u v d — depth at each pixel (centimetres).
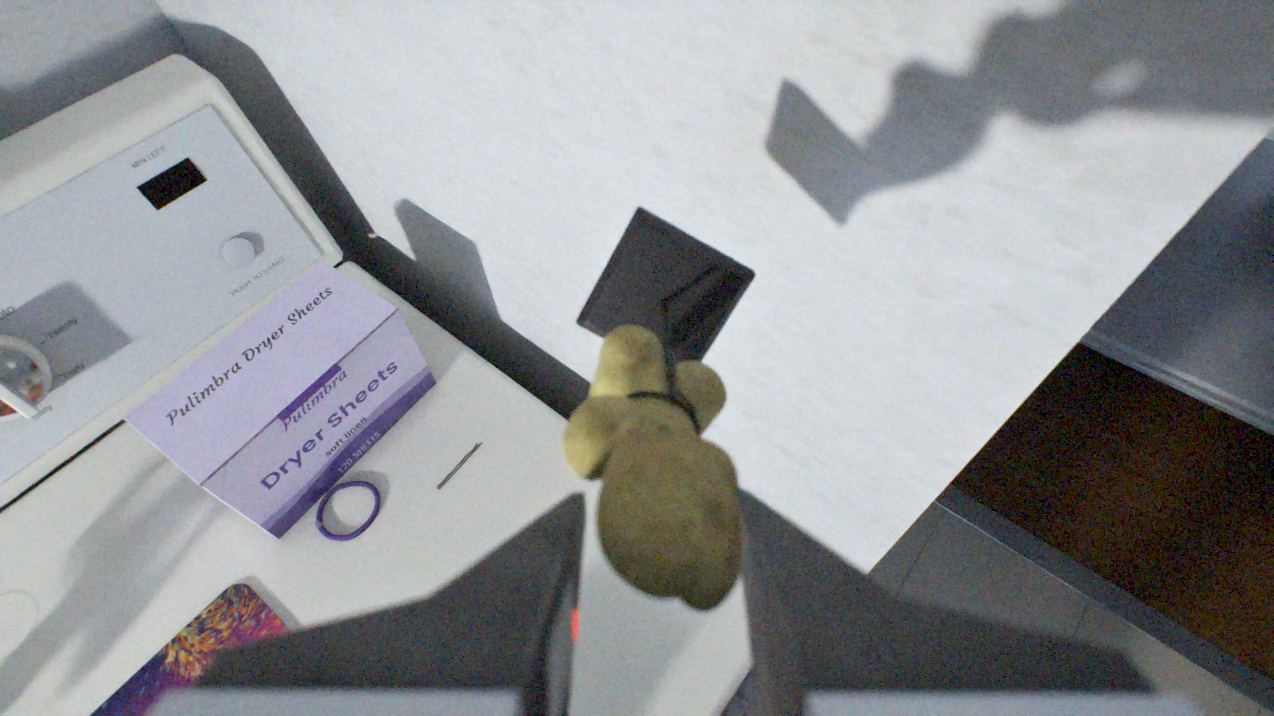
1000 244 23.3
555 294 50.6
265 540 50.0
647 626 45.7
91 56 63.3
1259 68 15.8
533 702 7.5
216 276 58.1
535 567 9.7
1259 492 144.0
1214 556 136.7
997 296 24.8
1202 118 17.1
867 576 9.3
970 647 7.5
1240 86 16.2
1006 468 149.0
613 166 34.9
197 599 47.7
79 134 50.0
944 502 144.6
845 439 38.1
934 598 133.8
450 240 57.2
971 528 141.6
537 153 38.8
